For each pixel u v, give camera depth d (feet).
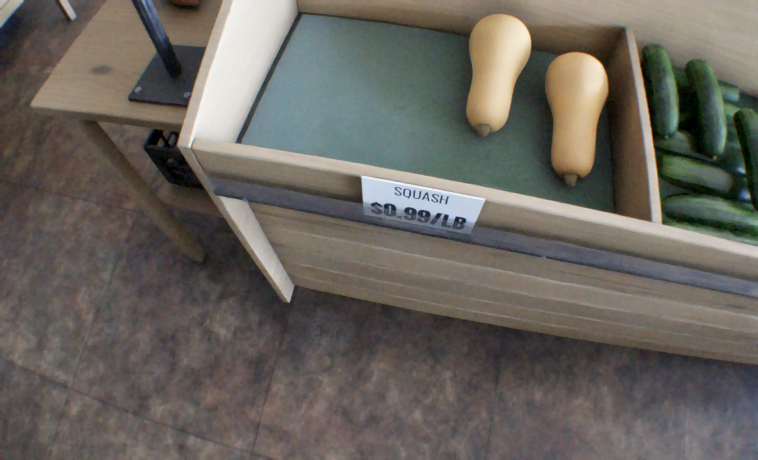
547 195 2.041
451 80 2.337
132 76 2.077
